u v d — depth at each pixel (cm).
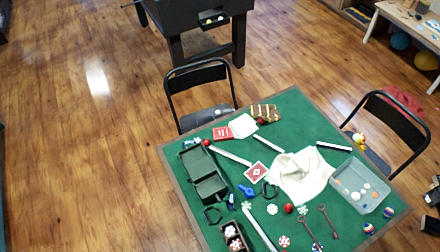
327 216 93.4
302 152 109.0
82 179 186.1
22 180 185.9
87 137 207.8
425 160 187.8
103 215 170.4
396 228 159.9
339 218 93.6
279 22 294.9
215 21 178.9
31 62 269.5
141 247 158.4
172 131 209.2
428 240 153.9
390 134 202.5
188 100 228.2
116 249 157.6
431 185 173.6
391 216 90.8
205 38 279.9
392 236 157.2
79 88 241.3
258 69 249.2
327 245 88.3
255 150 111.3
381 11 235.9
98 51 273.5
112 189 181.3
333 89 231.9
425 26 213.6
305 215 94.8
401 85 234.1
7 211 171.2
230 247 88.3
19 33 308.0
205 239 90.8
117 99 231.2
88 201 176.2
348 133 149.4
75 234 162.8
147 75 248.2
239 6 189.6
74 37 292.2
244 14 202.4
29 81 251.0
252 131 116.7
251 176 103.4
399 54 260.7
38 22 320.0
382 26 279.3
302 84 236.2
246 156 109.7
